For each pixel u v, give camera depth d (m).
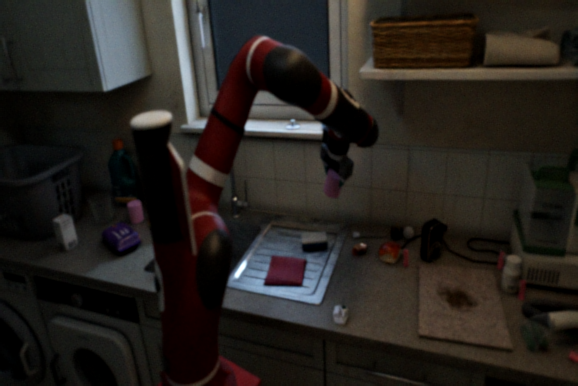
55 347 1.864
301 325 1.301
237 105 1.050
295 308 1.363
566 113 1.398
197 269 0.893
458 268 1.457
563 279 1.301
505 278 1.334
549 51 1.161
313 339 1.356
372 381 1.329
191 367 0.933
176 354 0.925
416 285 1.414
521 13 1.348
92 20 1.581
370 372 1.264
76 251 1.773
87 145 2.227
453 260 1.517
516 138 1.478
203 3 1.851
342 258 1.584
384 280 1.451
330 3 1.660
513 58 1.192
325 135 1.428
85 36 1.600
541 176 1.309
